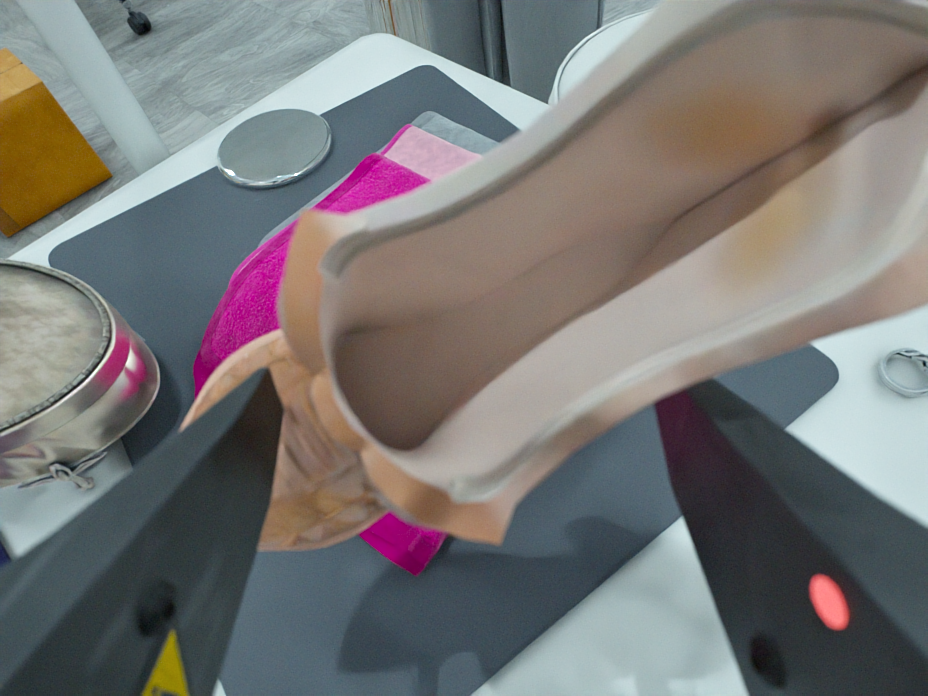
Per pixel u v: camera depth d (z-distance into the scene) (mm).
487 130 373
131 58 1690
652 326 80
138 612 64
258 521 90
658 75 64
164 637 68
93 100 377
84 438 241
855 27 59
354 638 219
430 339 109
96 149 1464
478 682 207
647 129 73
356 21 1680
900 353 260
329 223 69
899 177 60
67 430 231
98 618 59
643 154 77
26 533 257
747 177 80
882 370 254
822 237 66
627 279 92
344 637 219
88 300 245
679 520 233
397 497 68
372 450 70
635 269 92
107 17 1841
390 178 314
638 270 91
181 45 1702
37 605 56
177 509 70
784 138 73
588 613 218
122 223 358
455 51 1098
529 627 215
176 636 71
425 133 339
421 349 110
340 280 74
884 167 62
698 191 84
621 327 84
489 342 103
